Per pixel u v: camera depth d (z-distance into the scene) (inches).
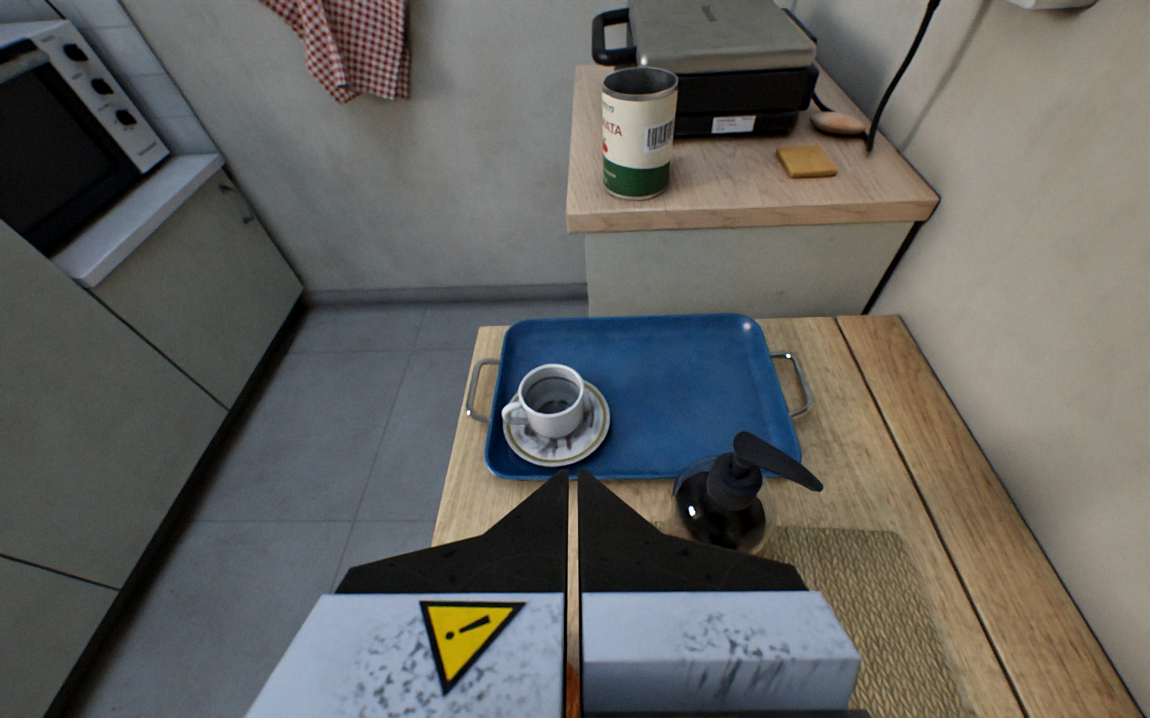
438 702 2.17
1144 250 11.88
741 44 20.02
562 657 2.49
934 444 17.32
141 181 47.50
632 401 19.24
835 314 24.11
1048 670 12.76
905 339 20.69
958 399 18.23
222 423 54.53
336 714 2.11
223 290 51.77
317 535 46.47
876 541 15.09
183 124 48.53
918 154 20.23
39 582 34.49
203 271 49.23
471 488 17.27
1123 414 12.44
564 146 49.98
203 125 48.95
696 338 21.30
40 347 34.85
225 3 40.67
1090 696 12.35
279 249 61.42
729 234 20.41
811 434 17.89
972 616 13.68
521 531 3.63
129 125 45.63
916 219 19.57
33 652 34.05
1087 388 13.35
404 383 58.60
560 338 21.79
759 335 20.31
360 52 40.93
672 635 2.50
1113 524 12.74
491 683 2.25
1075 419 13.71
